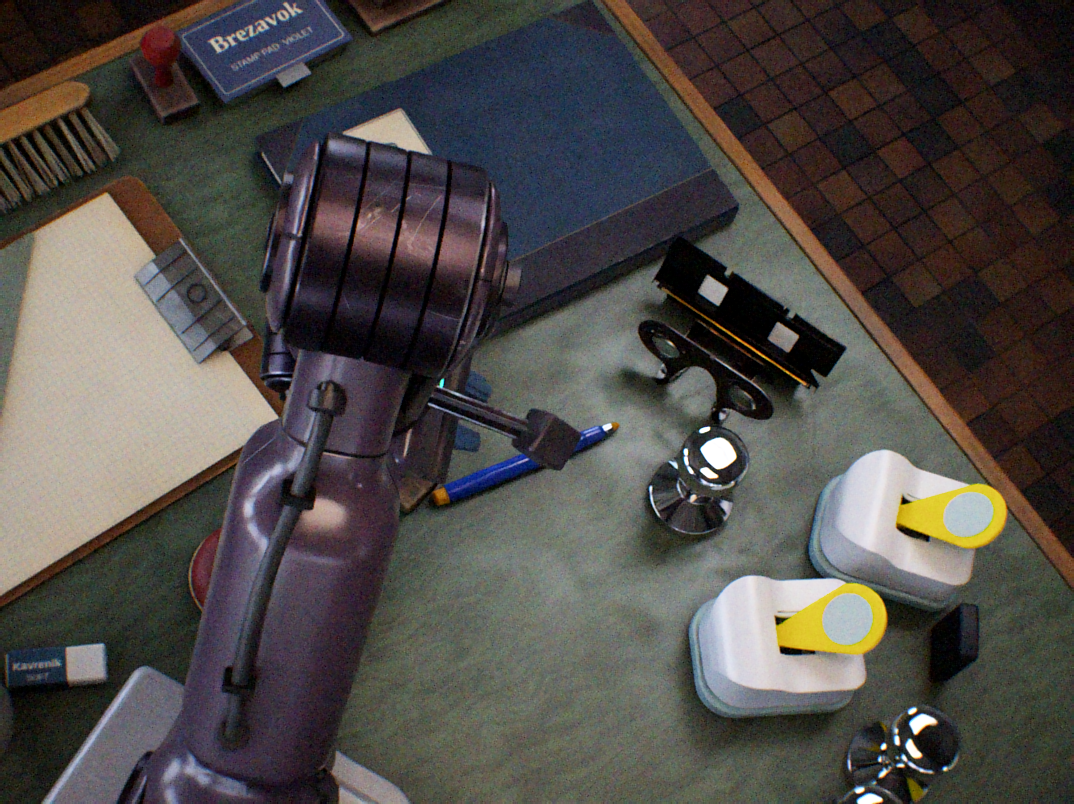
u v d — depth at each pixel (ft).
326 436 1.858
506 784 3.526
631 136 4.131
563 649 3.661
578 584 3.726
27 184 3.898
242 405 3.767
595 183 4.062
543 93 4.146
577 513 3.793
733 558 3.802
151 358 3.781
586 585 3.727
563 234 3.992
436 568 3.694
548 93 4.148
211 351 3.781
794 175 7.653
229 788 2.153
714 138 4.257
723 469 3.580
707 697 3.619
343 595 1.960
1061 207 7.795
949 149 7.836
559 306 3.998
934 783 3.657
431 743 3.538
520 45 4.194
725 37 7.912
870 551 3.630
